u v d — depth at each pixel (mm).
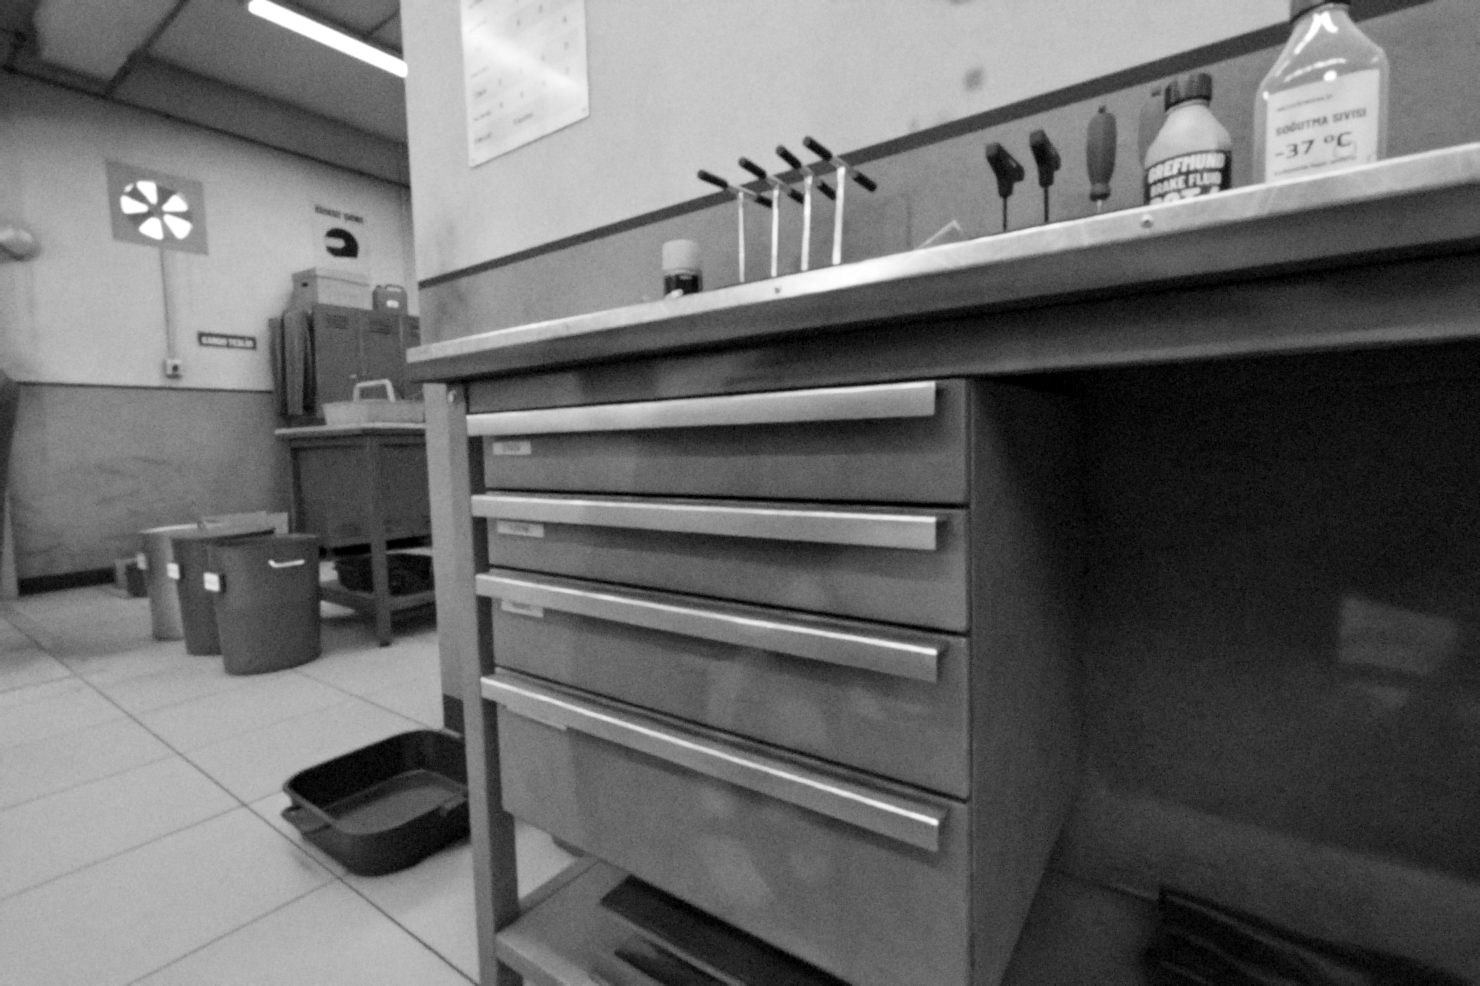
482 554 816
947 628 471
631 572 650
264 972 1006
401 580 2786
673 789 638
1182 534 827
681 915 729
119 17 3465
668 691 633
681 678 622
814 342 521
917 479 476
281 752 1742
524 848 1298
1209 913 743
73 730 1919
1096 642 892
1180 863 853
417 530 5186
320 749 1753
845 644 490
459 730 1823
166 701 2125
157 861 1289
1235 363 745
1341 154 527
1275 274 354
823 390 487
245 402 4683
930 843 462
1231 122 771
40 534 3878
